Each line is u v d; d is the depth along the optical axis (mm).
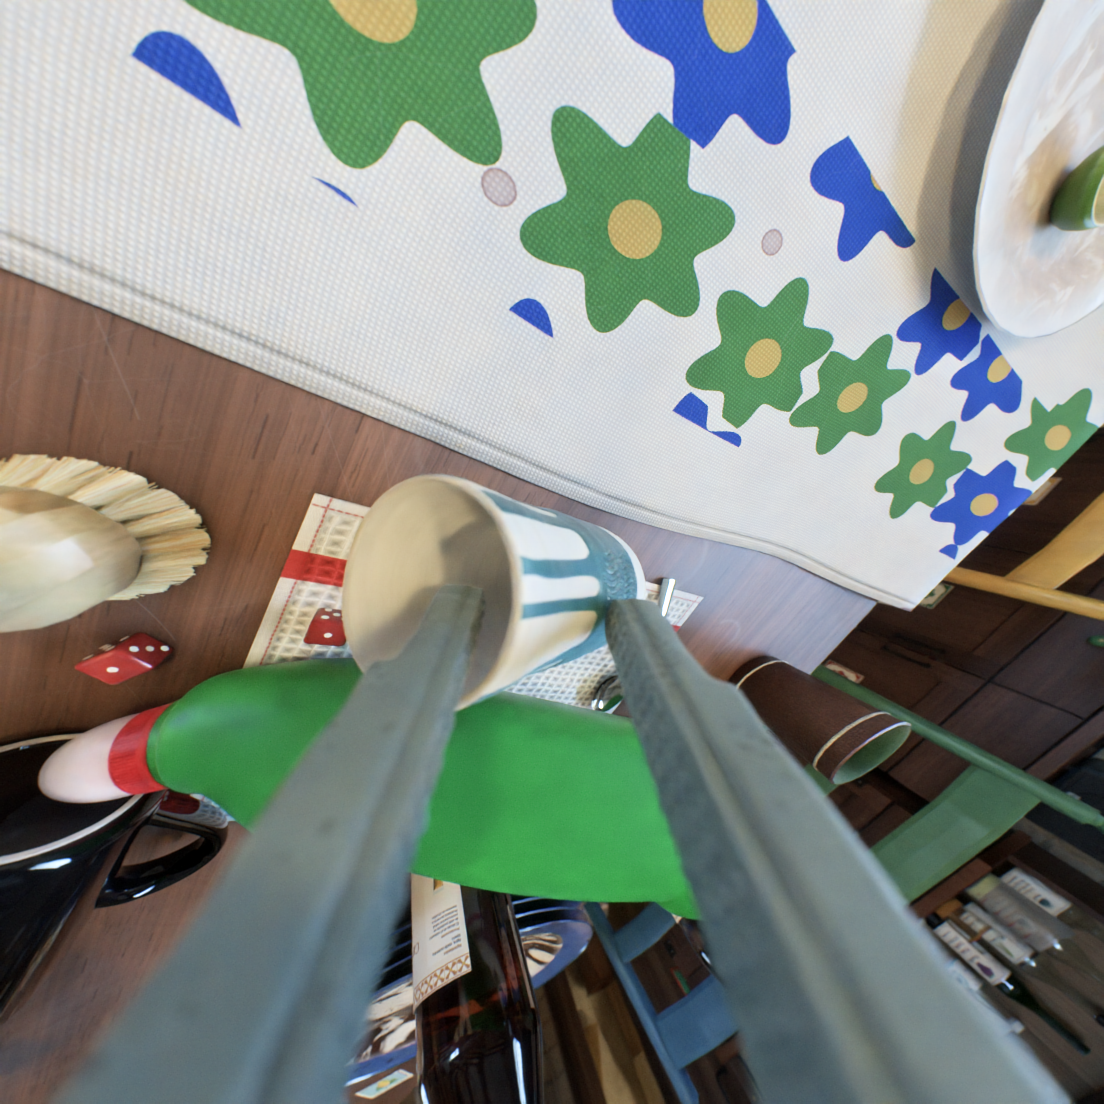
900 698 1124
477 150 104
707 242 137
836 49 123
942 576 299
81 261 90
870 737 216
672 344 151
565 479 163
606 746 138
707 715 53
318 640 144
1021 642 966
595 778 129
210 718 115
